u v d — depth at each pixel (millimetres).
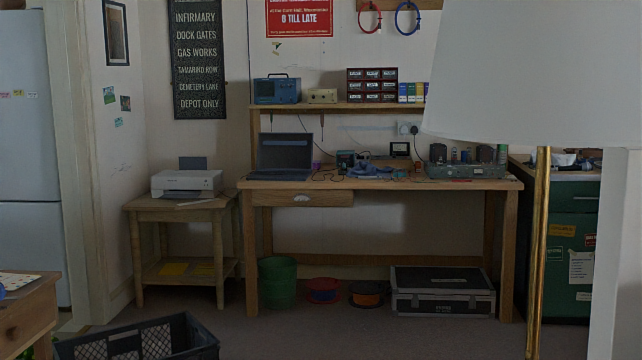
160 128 3800
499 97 758
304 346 2940
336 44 3606
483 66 775
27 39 3090
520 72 743
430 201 3737
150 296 3613
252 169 3499
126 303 3480
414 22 3543
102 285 3173
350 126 3676
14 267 3341
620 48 717
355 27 3578
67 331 3141
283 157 3372
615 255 1149
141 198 3501
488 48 770
